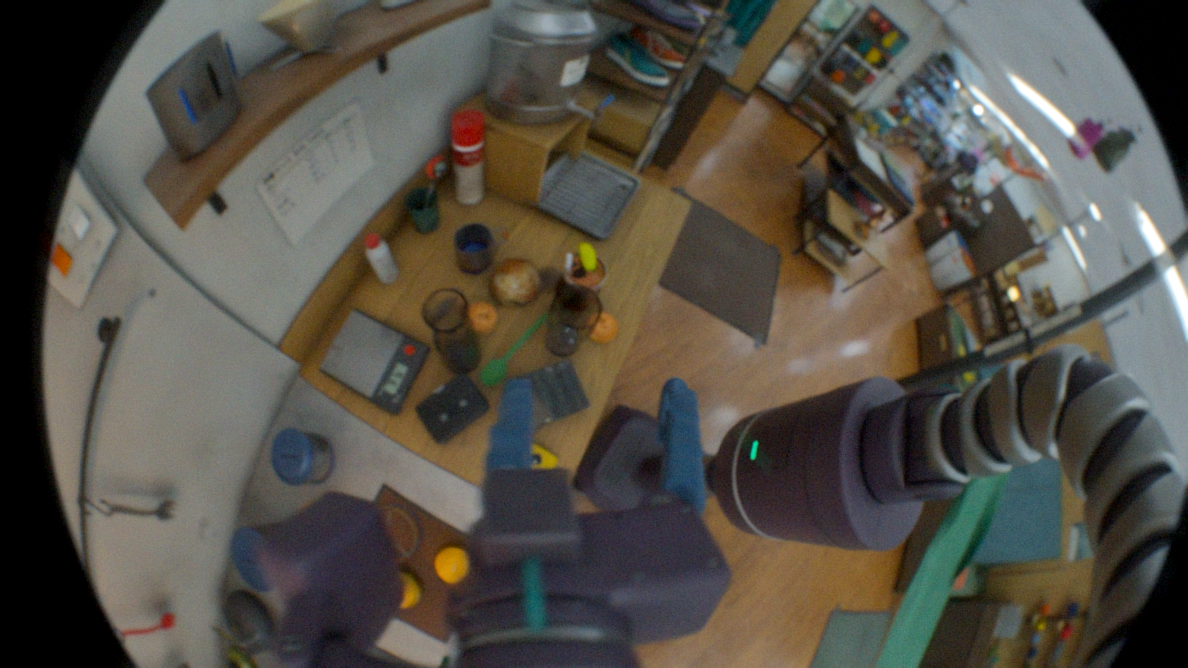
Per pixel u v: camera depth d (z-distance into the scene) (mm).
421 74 429
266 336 390
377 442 523
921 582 706
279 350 436
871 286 2632
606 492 1246
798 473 471
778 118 3236
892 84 2780
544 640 74
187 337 207
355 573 99
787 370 1964
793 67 2964
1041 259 2655
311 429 481
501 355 649
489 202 747
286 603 66
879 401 458
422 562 479
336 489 467
